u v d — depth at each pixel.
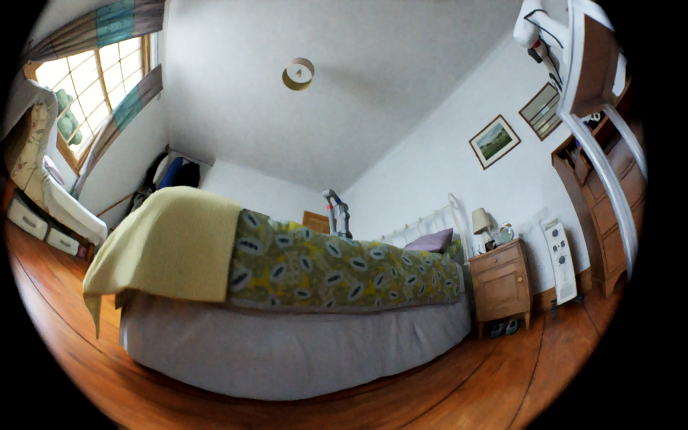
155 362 0.187
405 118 2.403
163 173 2.613
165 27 1.320
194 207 0.509
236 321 0.422
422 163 2.236
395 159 2.802
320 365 0.427
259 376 0.317
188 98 2.278
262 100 2.354
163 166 2.572
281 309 0.488
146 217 0.381
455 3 1.054
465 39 1.348
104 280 0.190
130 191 1.973
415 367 0.514
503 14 0.879
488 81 1.426
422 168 2.211
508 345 0.314
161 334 0.263
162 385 0.135
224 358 0.320
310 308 0.527
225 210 0.561
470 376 0.251
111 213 1.493
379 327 0.600
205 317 0.377
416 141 2.462
